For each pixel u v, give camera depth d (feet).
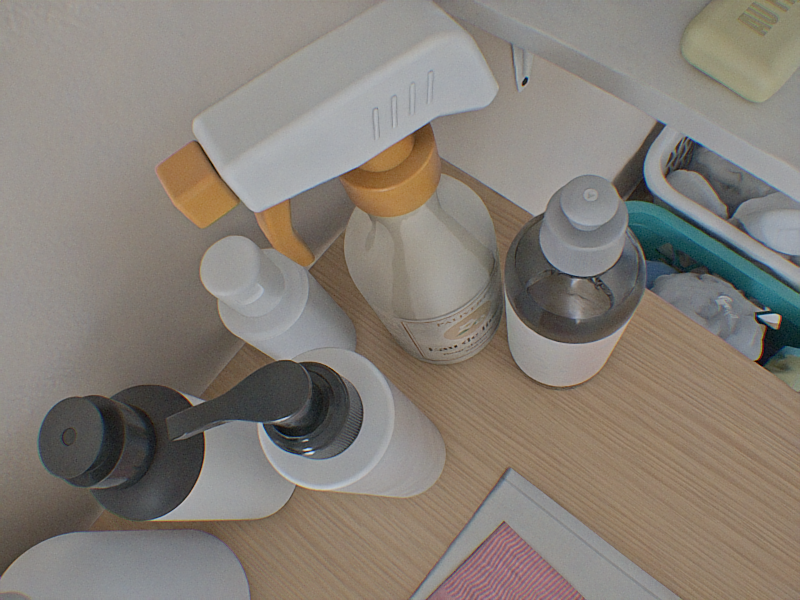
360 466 0.603
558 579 0.930
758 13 0.764
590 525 0.963
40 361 0.851
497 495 1.003
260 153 0.472
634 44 0.875
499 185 1.948
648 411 1.005
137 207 0.836
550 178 2.354
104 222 0.804
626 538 0.945
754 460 0.943
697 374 1.009
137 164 0.791
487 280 0.833
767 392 0.975
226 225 1.017
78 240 0.785
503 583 0.945
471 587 0.953
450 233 0.746
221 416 0.499
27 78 0.597
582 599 0.913
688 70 0.843
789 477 0.922
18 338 0.793
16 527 1.015
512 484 1.004
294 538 1.047
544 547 0.958
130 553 0.780
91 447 0.617
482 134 1.611
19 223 0.694
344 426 0.561
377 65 0.482
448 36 0.492
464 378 1.087
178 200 0.478
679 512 0.941
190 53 0.750
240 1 0.760
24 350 0.814
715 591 0.889
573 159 2.454
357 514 1.041
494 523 0.988
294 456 0.619
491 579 0.951
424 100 0.537
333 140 0.508
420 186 0.620
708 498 0.939
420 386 1.097
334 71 0.486
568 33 0.904
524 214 1.172
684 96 0.829
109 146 0.738
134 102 0.728
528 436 1.031
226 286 0.775
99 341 0.931
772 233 2.874
